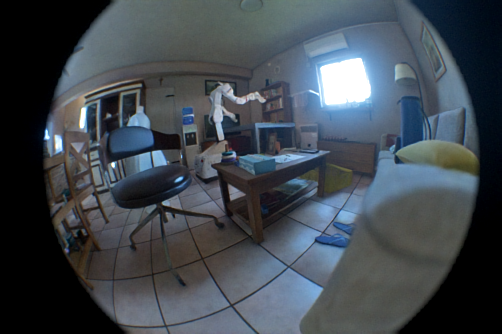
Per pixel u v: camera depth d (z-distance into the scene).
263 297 0.362
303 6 0.957
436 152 0.101
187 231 0.800
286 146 2.692
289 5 0.975
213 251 0.639
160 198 0.434
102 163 0.275
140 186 0.389
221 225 0.840
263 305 0.321
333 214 0.887
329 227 0.758
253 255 0.618
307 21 1.307
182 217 0.971
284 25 1.486
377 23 0.710
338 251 0.545
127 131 0.522
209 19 1.145
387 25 0.589
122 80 1.401
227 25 1.393
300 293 0.359
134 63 1.385
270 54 2.555
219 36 1.660
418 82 0.630
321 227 0.777
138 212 0.943
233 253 0.633
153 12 0.511
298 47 2.095
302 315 0.249
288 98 2.587
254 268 0.529
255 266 0.541
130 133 0.544
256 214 0.660
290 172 0.819
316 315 0.098
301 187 1.122
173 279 0.390
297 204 1.116
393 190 0.068
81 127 1.045
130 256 0.414
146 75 1.762
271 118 3.183
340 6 0.744
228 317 0.254
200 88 2.773
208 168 1.689
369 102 1.360
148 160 0.884
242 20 1.320
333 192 1.230
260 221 0.684
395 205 0.056
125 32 0.500
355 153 1.528
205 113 2.976
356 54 1.347
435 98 0.421
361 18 0.814
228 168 0.782
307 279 0.428
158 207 0.587
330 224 0.788
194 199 1.316
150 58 1.541
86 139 0.425
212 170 1.731
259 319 0.252
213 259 0.579
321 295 0.118
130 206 0.348
